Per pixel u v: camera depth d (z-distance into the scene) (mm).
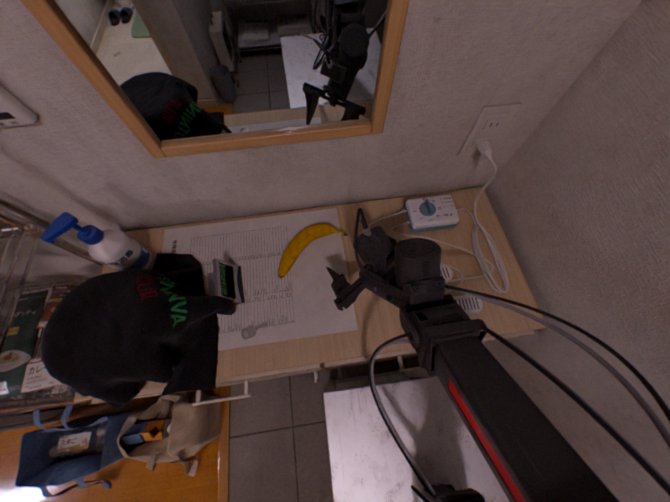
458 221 625
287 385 1367
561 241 532
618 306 444
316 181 610
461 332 307
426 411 536
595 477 186
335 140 510
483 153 546
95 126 416
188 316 473
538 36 388
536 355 637
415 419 531
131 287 440
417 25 353
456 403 276
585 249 486
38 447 1151
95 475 1222
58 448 1171
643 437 434
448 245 636
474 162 630
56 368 392
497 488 487
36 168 471
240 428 1292
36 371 681
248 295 591
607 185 437
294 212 677
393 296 417
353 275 608
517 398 240
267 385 1367
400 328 560
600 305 473
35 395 931
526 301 582
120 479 1216
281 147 506
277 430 1289
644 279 404
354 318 569
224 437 1275
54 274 835
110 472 1227
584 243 487
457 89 448
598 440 511
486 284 598
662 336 391
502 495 482
